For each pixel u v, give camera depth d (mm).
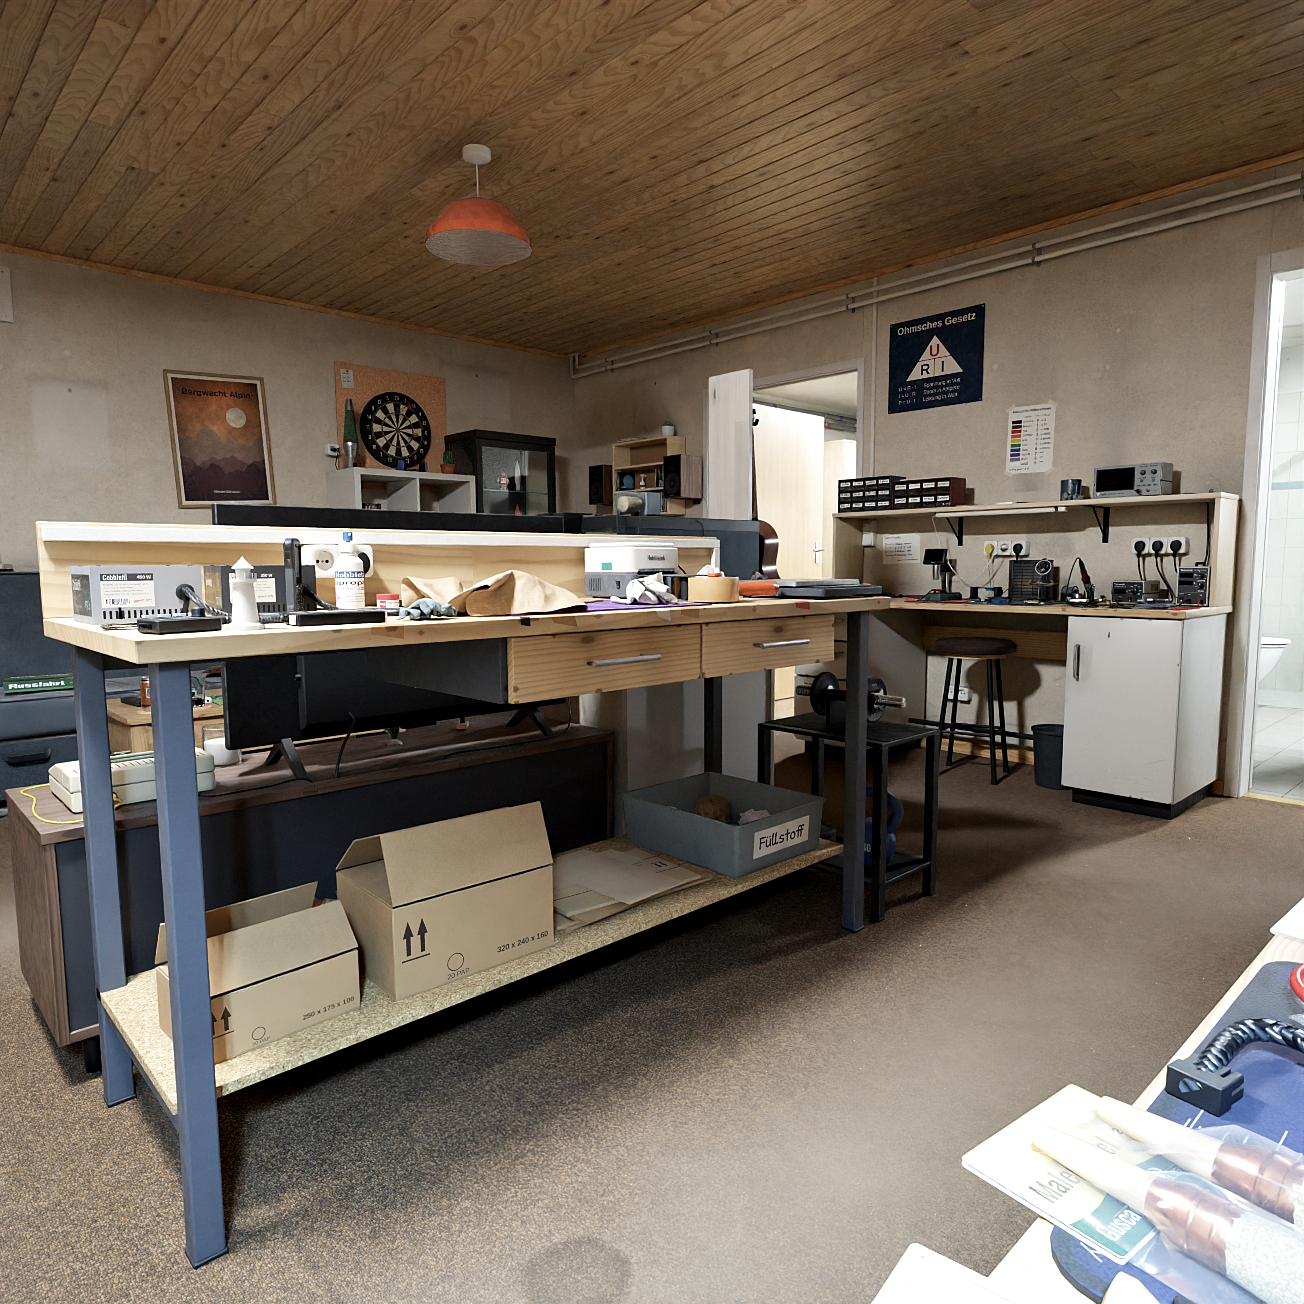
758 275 4505
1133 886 2531
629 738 2449
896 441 4443
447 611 1377
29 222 3752
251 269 4364
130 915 1623
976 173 3336
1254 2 2322
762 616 1823
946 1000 1881
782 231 3908
